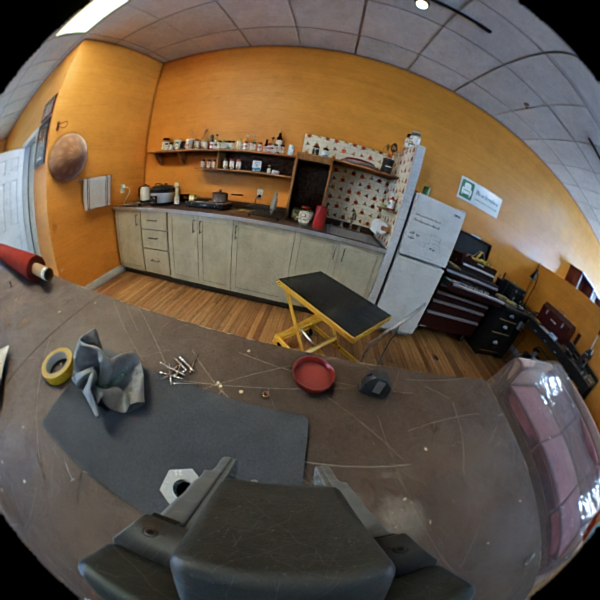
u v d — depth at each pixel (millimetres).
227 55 1309
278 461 315
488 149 1546
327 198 2185
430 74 1171
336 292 1475
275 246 1941
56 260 1169
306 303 1291
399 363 1902
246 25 841
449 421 433
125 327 487
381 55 1155
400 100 1507
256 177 2137
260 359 524
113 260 2054
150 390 361
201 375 439
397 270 1871
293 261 1994
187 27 661
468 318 2206
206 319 1903
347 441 374
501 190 1758
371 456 349
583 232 1483
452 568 114
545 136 832
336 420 414
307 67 1419
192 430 323
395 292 1985
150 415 316
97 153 1227
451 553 147
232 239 1945
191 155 2007
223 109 1718
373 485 296
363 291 2081
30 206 985
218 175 2140
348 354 1700
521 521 134
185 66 1334
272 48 1279
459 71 879
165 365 408
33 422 150
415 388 525
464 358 2144
